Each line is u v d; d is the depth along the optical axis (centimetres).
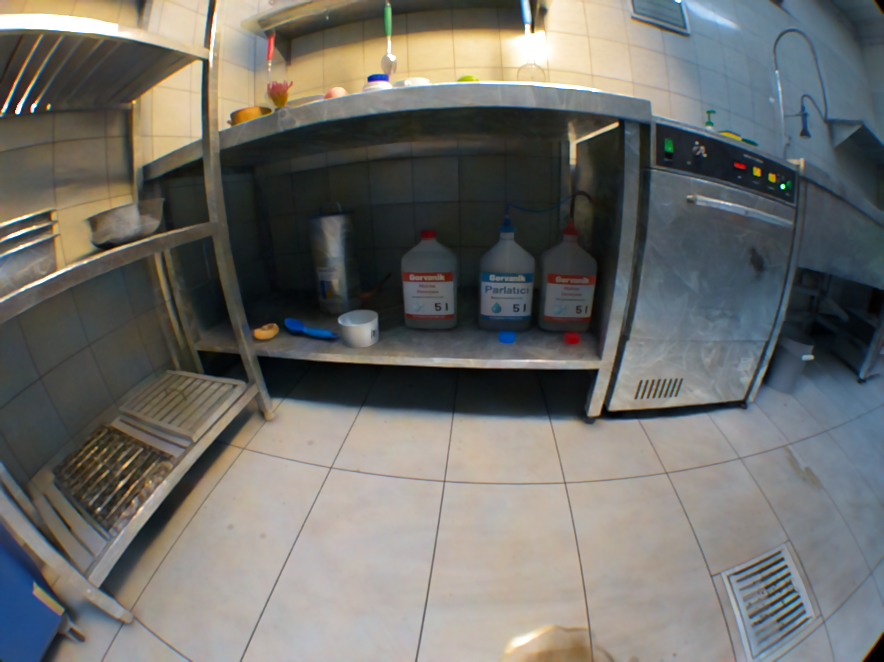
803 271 96.6
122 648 17.8
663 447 72.7
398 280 148.8
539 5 84.7
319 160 129.9
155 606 31.1
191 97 81.2
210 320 112.5
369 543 56.5
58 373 45.0
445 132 101.9
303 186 135.7
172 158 66.7
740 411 77.4
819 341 107.5
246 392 81.7
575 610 38.9
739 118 87.2
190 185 93.6
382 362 87.0
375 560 52.7
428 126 90.8
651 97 96.7
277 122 61.2
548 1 80.4
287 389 110.4
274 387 111.5
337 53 107.7
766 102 76.8
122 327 69.7
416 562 52.5
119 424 61.5
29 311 35.7
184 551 46.3
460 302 123.2
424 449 83.1
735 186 52.4
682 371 75.8
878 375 56.2
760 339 66.0
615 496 61.7
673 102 94.9
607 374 79.3
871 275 42.0
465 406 99.9
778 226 52.2
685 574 38.0
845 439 43.0
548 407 96.4
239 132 62.8
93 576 22.1
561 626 36.6
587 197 98.6
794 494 40.5
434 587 47.2
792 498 39.9
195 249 101.5
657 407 81.7
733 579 31.2
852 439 40.6
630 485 63.7
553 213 126.7
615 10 81.2
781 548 30.3
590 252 102.6
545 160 118.2
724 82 81.6
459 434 88.1
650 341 74.0
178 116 78.2
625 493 61.9
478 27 97.1
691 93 90.2
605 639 31.8
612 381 82.9
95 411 56.9
